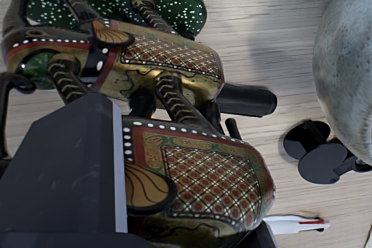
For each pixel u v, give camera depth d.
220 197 0.128
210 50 0.203
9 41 0.162
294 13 0.266
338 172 0.335
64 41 0.166
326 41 0.211
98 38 0.169
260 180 0.143
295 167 0.358
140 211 0.108
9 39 0.162
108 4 0.220
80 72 0.165
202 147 0.143
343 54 0.195
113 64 0.171
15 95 0.256
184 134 0.146
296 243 0.432
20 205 0.093
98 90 0.177
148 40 0.185
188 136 0.146
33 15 0.214
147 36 0.188
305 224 0.396
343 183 0.387
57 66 0.153
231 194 0.131
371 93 0.185
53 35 0.167
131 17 0.227
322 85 0.212
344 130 0.204
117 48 0.172
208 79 0.185
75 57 0.160
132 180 0.119
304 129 0.327
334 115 0.206
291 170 0.359
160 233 0.118
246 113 0.284
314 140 0.339
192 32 0.240
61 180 0.093
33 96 0.259
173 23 0.235
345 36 0.198
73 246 0.063
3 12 0.224
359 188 0.398
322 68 0.210
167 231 0.118
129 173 0.120
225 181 0.134
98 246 0.064
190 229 0.120
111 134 0.110
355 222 0.433
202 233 0.122
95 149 0.100
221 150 0.146
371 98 0.186
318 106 0.320
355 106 0.192
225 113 0.285
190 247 0.123
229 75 0.283
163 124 0.147
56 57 0.156
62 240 0.063
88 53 0.167
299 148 0.339
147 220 0.116
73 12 0.191
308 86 0.306
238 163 0.144
